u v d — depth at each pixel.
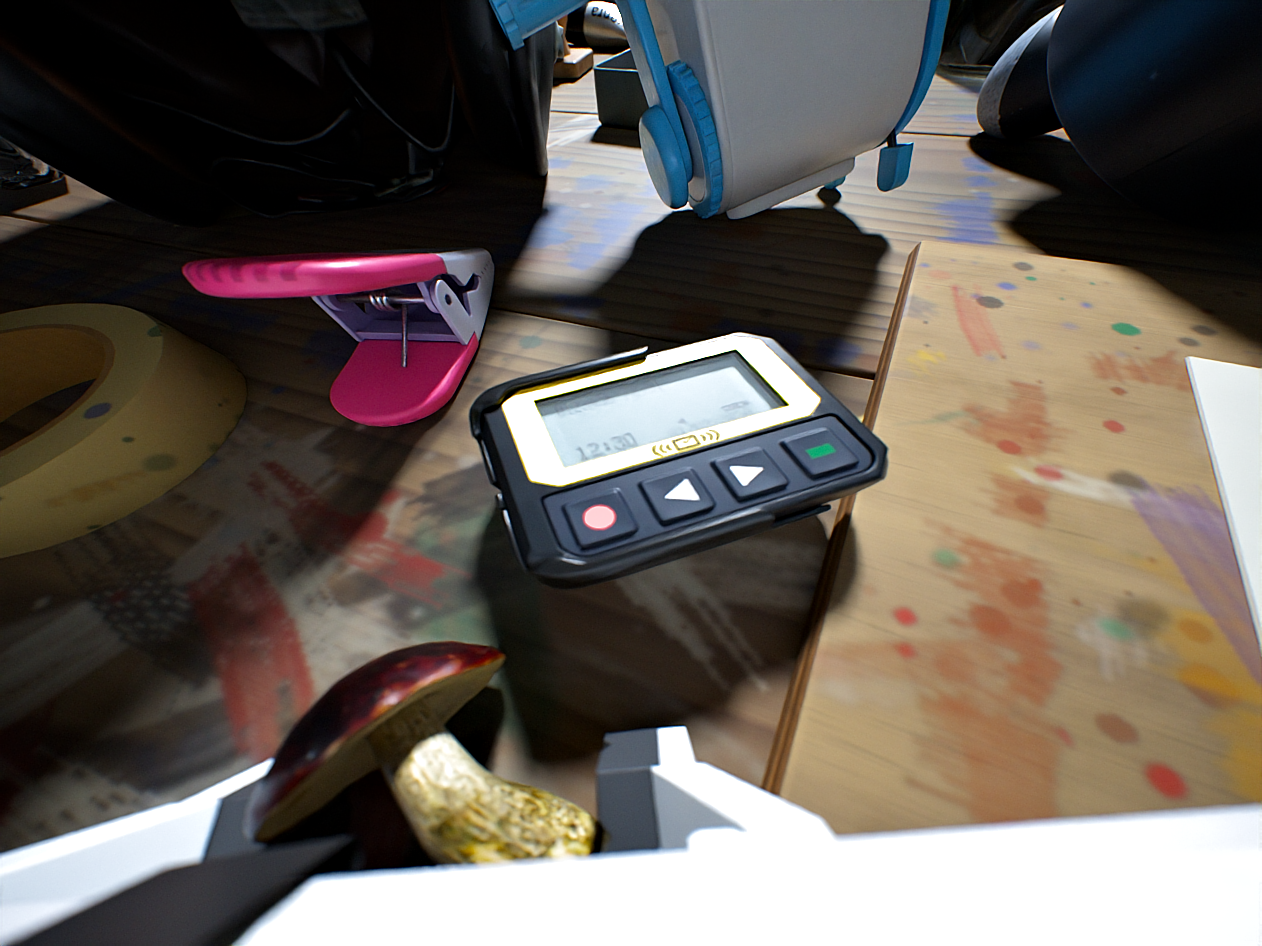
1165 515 0.079
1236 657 0.065
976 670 0.066
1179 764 0.058
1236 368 0.097
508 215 0.179
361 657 0.079
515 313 0.140
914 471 0.087
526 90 0.138
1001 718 0.062
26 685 0.079
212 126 0.152
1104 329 0.109
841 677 0.066
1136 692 0.063
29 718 0.076
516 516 0.064
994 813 0.056
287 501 0.100
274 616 0.085
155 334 0.106
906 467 0.088
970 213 0.161
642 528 0.062
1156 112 0.118
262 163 0.165
